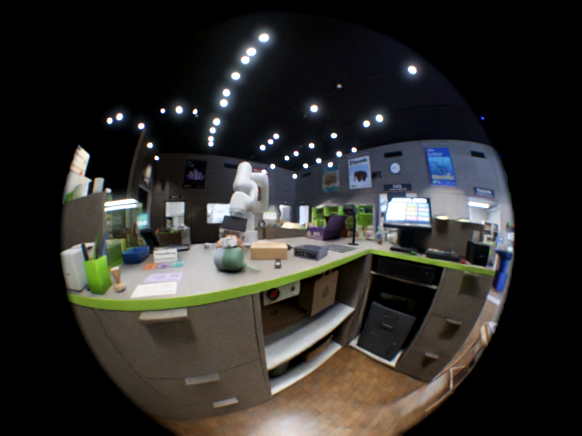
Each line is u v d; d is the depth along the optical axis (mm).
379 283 1106
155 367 143
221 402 257
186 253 589
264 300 391
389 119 2422
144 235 466
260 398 404
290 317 751
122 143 1406
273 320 718
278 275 406
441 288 399
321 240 1163
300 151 5839
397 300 727
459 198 1886
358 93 1862
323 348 885
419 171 3070
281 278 396
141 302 166
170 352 193
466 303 218
